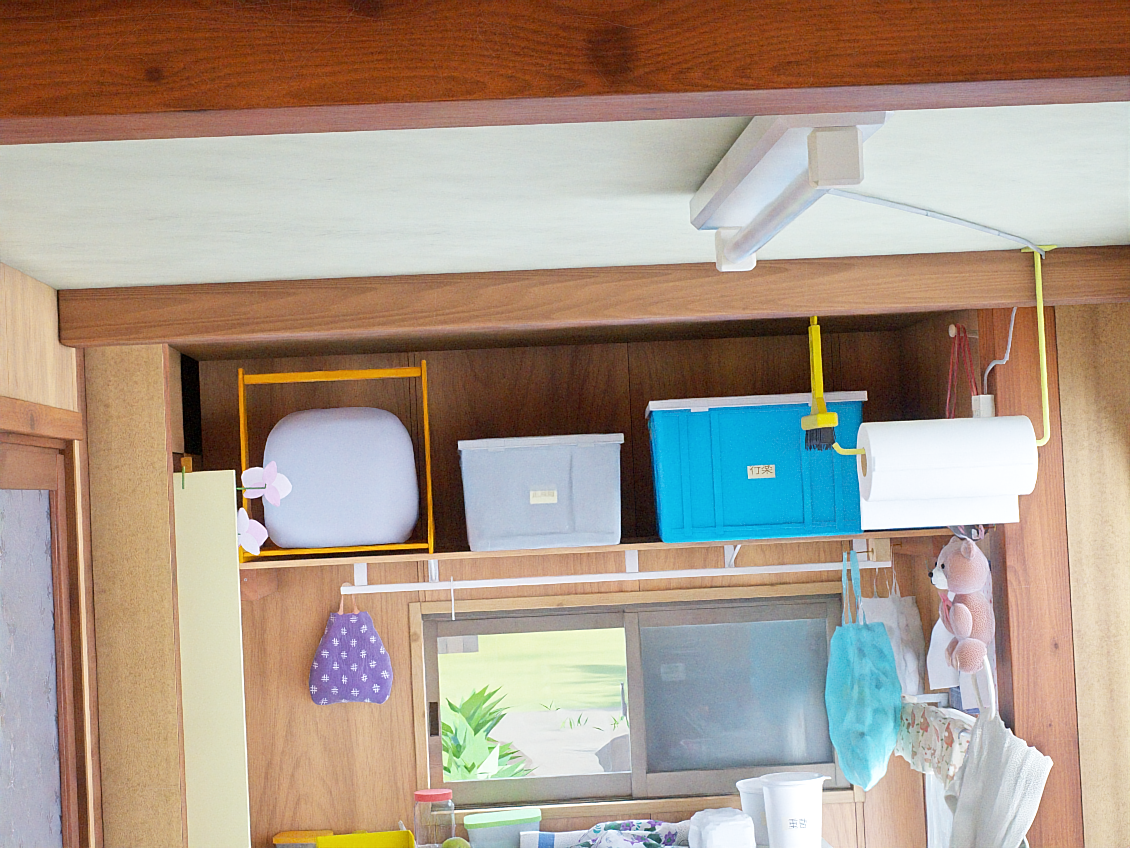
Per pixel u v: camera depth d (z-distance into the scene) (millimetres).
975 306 2990
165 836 3059
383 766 4426
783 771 4490
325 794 4418
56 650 2903
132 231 2326
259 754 4415
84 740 2962
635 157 1972
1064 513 3320
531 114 1388
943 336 4099
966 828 3347
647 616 4488
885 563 4204
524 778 4492
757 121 1716
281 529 3940
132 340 2897
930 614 4327
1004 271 2953
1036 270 2944
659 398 4481
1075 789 3305
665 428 3870
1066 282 2957
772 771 4489
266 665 4422
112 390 3078
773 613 4501
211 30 1322
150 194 2060
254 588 3995
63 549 2934
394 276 2913
